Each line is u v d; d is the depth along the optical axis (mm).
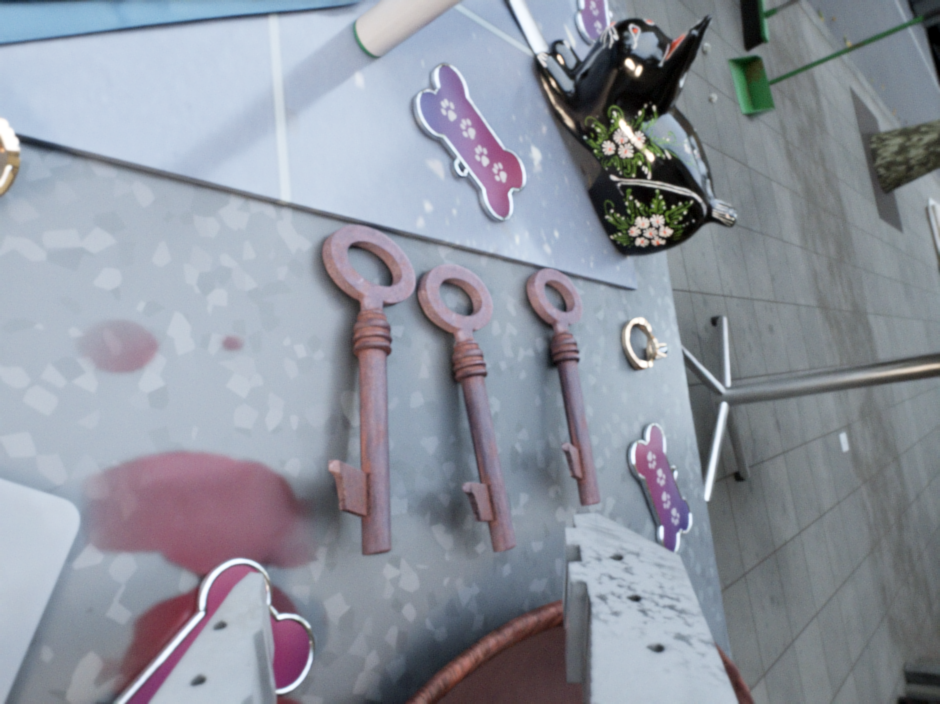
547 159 262
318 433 163
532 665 197
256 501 147
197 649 88
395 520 175
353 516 166
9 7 125
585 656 98
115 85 139
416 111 206
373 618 165
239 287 154
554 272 248
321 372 167
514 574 206
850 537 3099
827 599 2695
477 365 197
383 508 157
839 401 3407
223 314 150
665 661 81
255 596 98
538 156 258
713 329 2335
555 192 262
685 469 306
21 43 127
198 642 89
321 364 167
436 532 185
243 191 158
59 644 116
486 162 227
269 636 105
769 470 2483
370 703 159
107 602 122
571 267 260
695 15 2844
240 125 160
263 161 163
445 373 200
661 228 273
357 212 183
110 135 136
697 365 1992
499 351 221
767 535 2349
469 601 190
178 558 132
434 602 180
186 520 135
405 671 169
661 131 260
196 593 134
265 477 150
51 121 128
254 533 145
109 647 121
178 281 144
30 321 122
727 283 2524
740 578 2114
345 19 193
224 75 159
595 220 282
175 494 134
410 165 202
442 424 195
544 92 270
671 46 248
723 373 2124
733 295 2548
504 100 247
